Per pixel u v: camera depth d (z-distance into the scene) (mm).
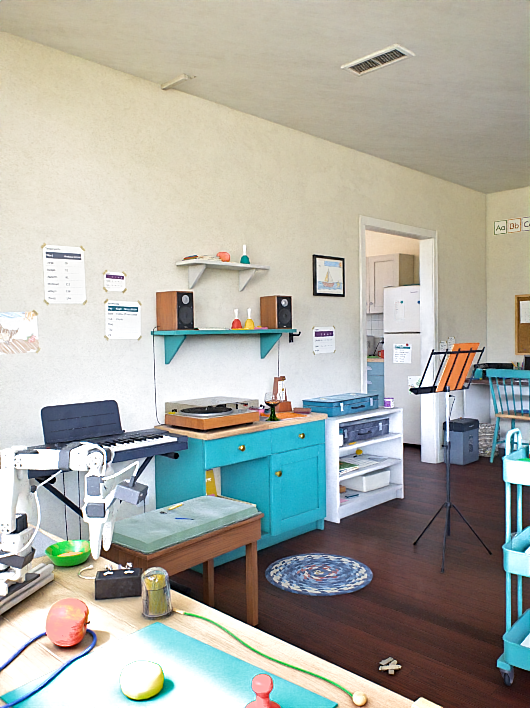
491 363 6261
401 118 3994
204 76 3287
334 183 4496
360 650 2342
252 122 3890
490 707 1976
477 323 6181
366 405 4294
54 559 1271
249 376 3897
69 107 2998
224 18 2684
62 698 810
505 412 5608
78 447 1056
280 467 3474
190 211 3542
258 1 2551
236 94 3543
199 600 2806
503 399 6166
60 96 2964
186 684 838
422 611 2657
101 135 3125
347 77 3332
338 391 4559
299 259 4228
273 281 4045
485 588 2881
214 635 978
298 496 3588
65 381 2999
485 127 4202
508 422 6210
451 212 5767
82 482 3071
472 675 2160
